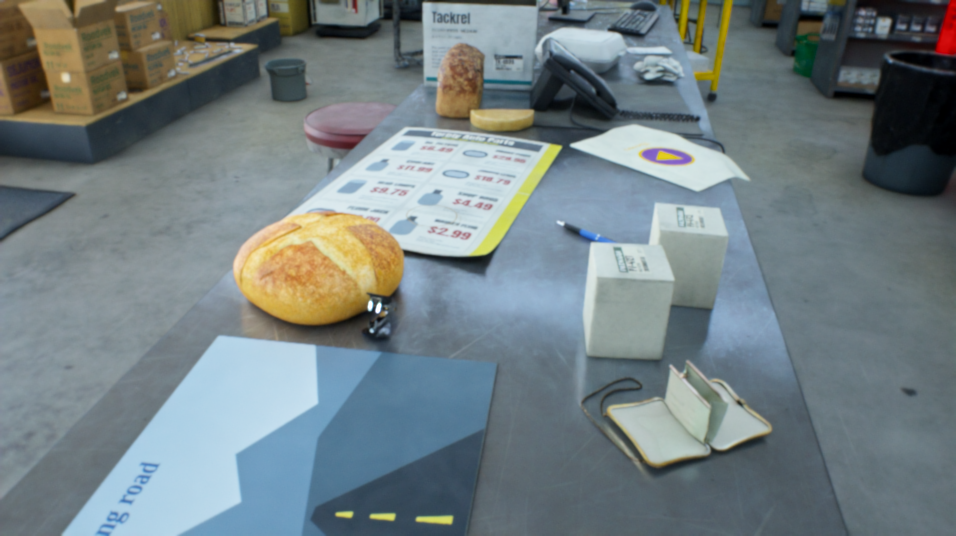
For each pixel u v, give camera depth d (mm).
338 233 868
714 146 1456
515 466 651
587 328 812
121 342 2500
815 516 604
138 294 2787
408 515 594
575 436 688
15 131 4011
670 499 619
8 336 2512
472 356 799
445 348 812
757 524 595
